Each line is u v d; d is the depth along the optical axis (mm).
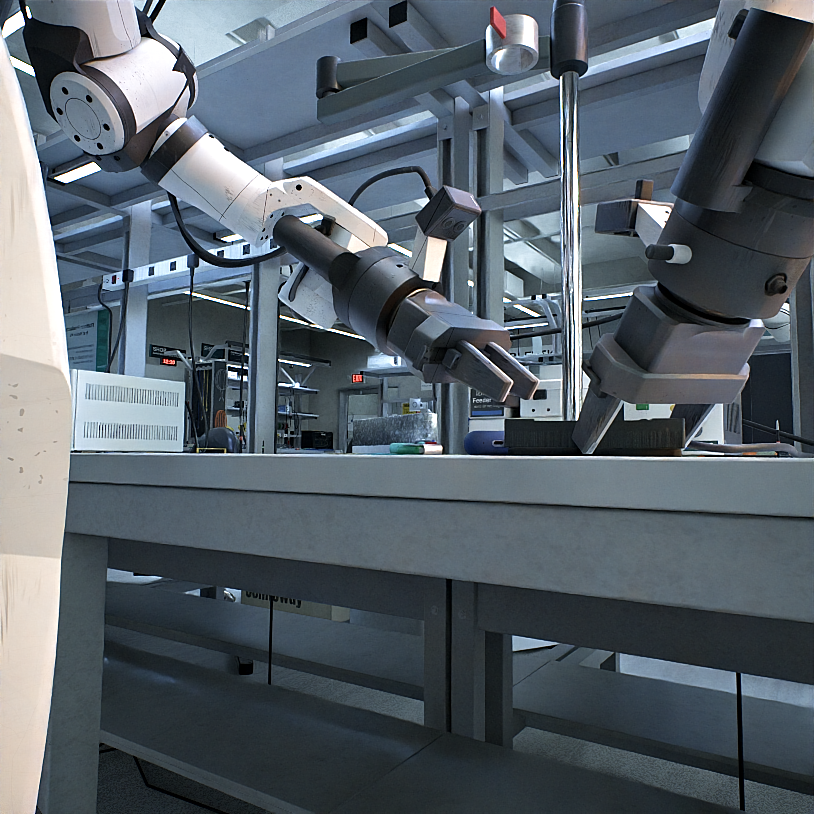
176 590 2891
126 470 556
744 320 434
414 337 557
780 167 369
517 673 1662
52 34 580
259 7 4276
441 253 619
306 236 636
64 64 585
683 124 1574
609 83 1399
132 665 1695
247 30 4697
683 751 1245
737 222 381
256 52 1315
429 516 402
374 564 421
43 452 197
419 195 2016
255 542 479
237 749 1216
